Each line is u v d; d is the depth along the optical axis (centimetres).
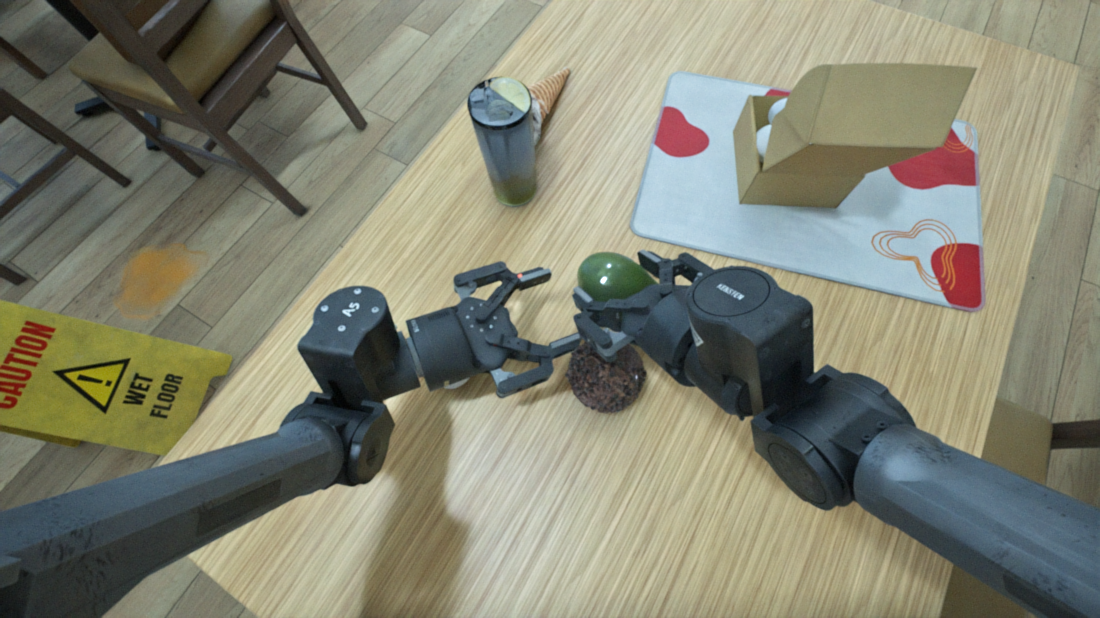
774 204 64.0
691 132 69.8
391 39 187.9
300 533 51.3
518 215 65.7
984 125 68.5
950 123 43.7
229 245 154.0
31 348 97.6
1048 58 72.8
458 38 186.6
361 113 173.6
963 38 75.1
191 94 119.4
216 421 56.4
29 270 153.4
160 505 21.3
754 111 65.4
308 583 49.4
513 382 45.7
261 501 27.5
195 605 115.0
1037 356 130.0
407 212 66.7
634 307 44.0
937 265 60.1
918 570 47.7
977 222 62.2
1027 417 80.4
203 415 56.7
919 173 65.5
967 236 61.5
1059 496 20.2
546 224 65.0
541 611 47.7
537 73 75.9
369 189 160.4
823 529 49.5
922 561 48.0
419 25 190.3
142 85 119.0
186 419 126.0
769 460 31.8
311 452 32.4
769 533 49.5
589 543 49.8
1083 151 154.9
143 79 119.8
